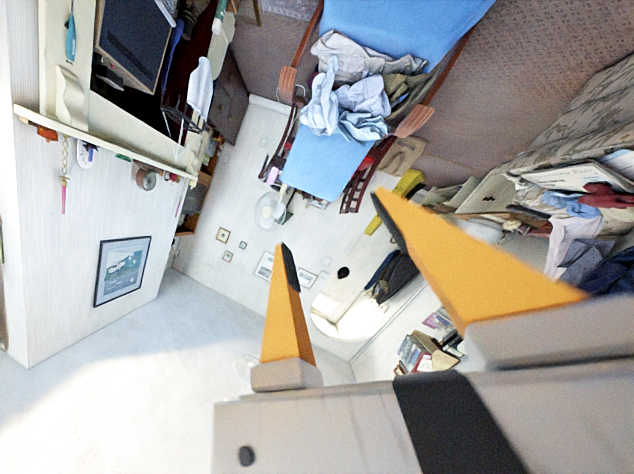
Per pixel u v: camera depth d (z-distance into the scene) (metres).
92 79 1.262
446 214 2.980
